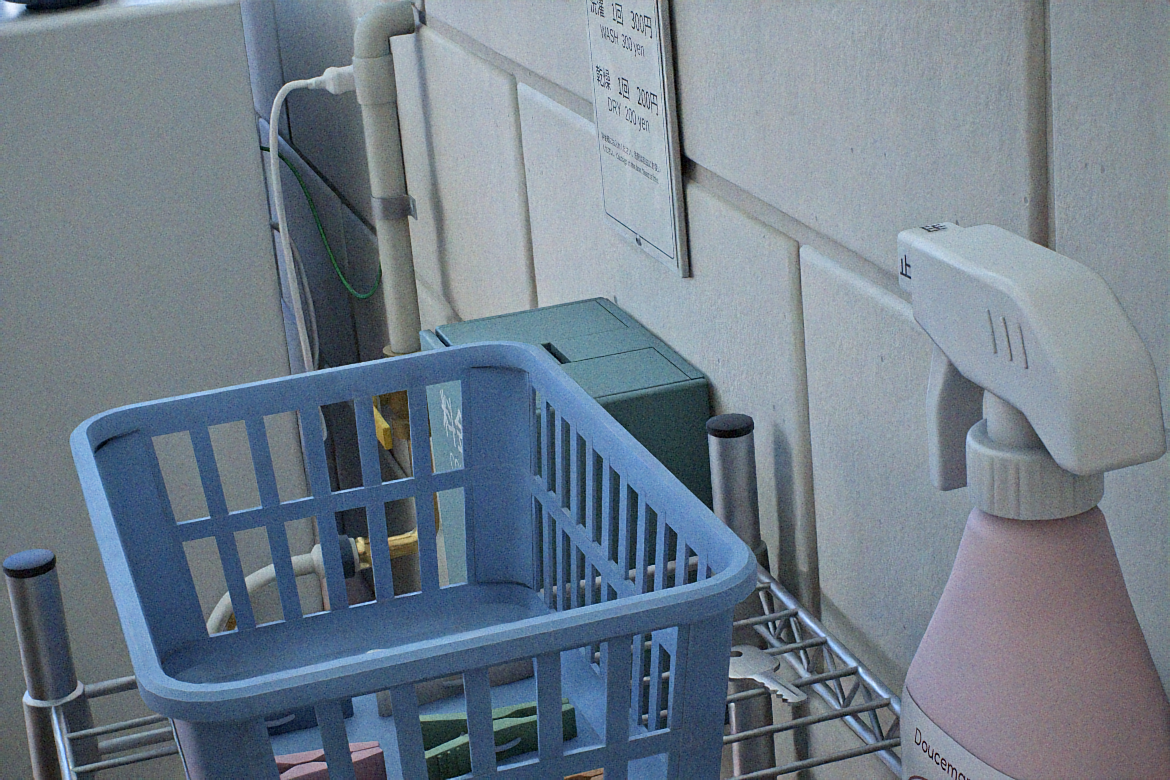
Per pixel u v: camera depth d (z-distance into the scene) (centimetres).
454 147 137.4
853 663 80.9
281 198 155.3
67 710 83.7
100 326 162.2
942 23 69.0
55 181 158.2
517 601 86.3
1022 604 53.9
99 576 167.7
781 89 83.2
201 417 82.2
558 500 81.1
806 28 79.8
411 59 144.8
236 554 83.5
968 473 54.8
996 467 53.6
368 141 142.8
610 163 104.1
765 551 91.4
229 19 158.6
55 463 164.2
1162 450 51.1
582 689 79.3
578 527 78.9
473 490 85.8
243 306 165.1
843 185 79.0
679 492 68.8
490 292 135.0
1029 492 53.4
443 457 107.7
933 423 58.1
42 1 158.1
